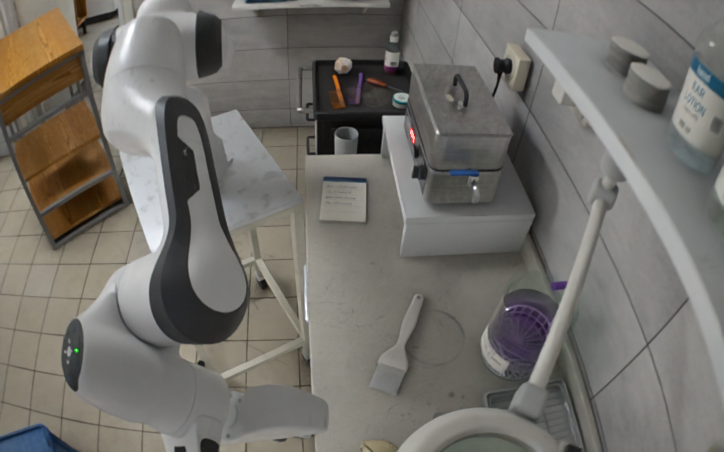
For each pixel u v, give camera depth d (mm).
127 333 406
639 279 638
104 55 539
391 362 842
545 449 338
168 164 411
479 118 863
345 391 812
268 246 2153
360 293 958
